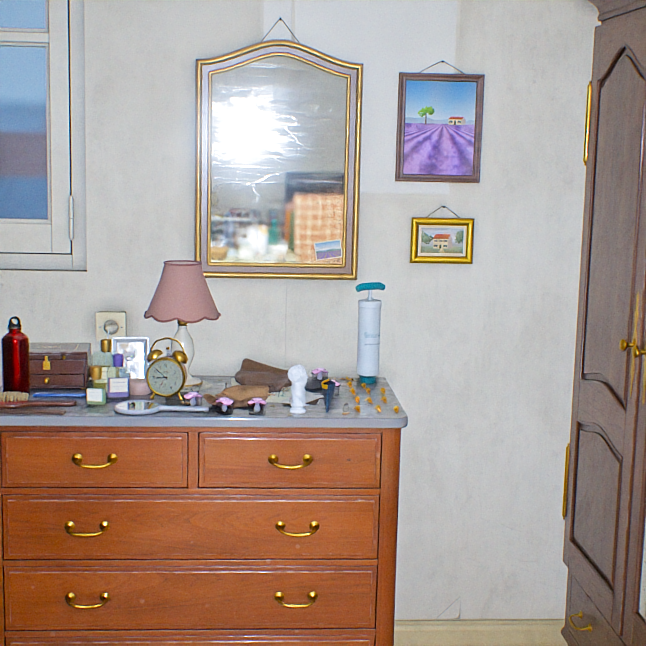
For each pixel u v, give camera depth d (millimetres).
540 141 3214
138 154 3146
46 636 2841
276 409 2855
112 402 2888
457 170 3204
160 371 2905
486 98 3185
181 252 3197
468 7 3141
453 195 3223
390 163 3196
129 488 2795
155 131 3139
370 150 3187
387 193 3209
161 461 2787
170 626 2861
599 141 3038
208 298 3036
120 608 2840
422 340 3284
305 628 2889
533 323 3298
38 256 3202
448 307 3274
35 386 3002
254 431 2792
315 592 2868
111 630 2851
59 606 2829
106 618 2842
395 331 3275
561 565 3424
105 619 2842
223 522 2822
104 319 3173
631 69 2793
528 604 3437
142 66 3109
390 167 3198
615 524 2872
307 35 3125
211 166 3143
